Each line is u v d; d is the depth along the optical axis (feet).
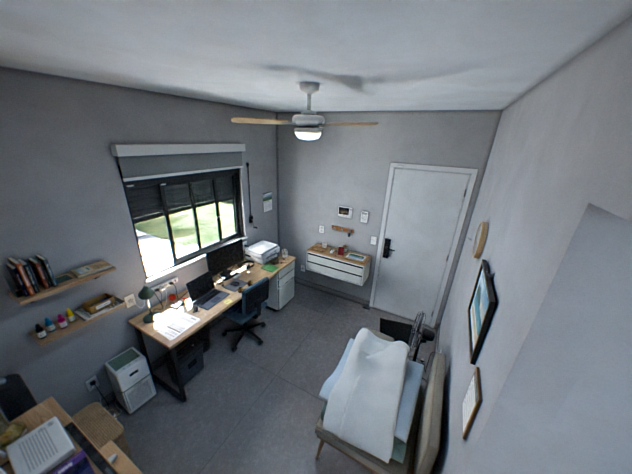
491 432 3.068
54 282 5.656
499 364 3.082
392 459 5.526
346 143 10.782
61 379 6.642
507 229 4.171
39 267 5.414
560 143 2.854
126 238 7.306
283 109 10.624
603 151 1.981
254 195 11.794
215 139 9.254
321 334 10.911
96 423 5.540
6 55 3.978
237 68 4.227
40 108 5.294
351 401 5.762
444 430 5.254
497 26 2.349
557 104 3.251
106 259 6.969
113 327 7.513
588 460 2.636
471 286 6.119
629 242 1.976
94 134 6.165
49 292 5.526
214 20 2.453
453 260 10.211
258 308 9.541
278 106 9.586
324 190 11.998
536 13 2.090
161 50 3.433
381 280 12.067
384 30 2.530
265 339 10.529
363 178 10.912
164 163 7.687
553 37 2.541
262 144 11.532
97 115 6.139
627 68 1.930
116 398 7.999
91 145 6.160
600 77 2.310
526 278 2.893
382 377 6.405
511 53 3.034
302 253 13.874
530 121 4.367
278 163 12.757
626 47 2.011
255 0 2.057
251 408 7.860
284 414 7.727
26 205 5.414
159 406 7.816
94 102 6.038
